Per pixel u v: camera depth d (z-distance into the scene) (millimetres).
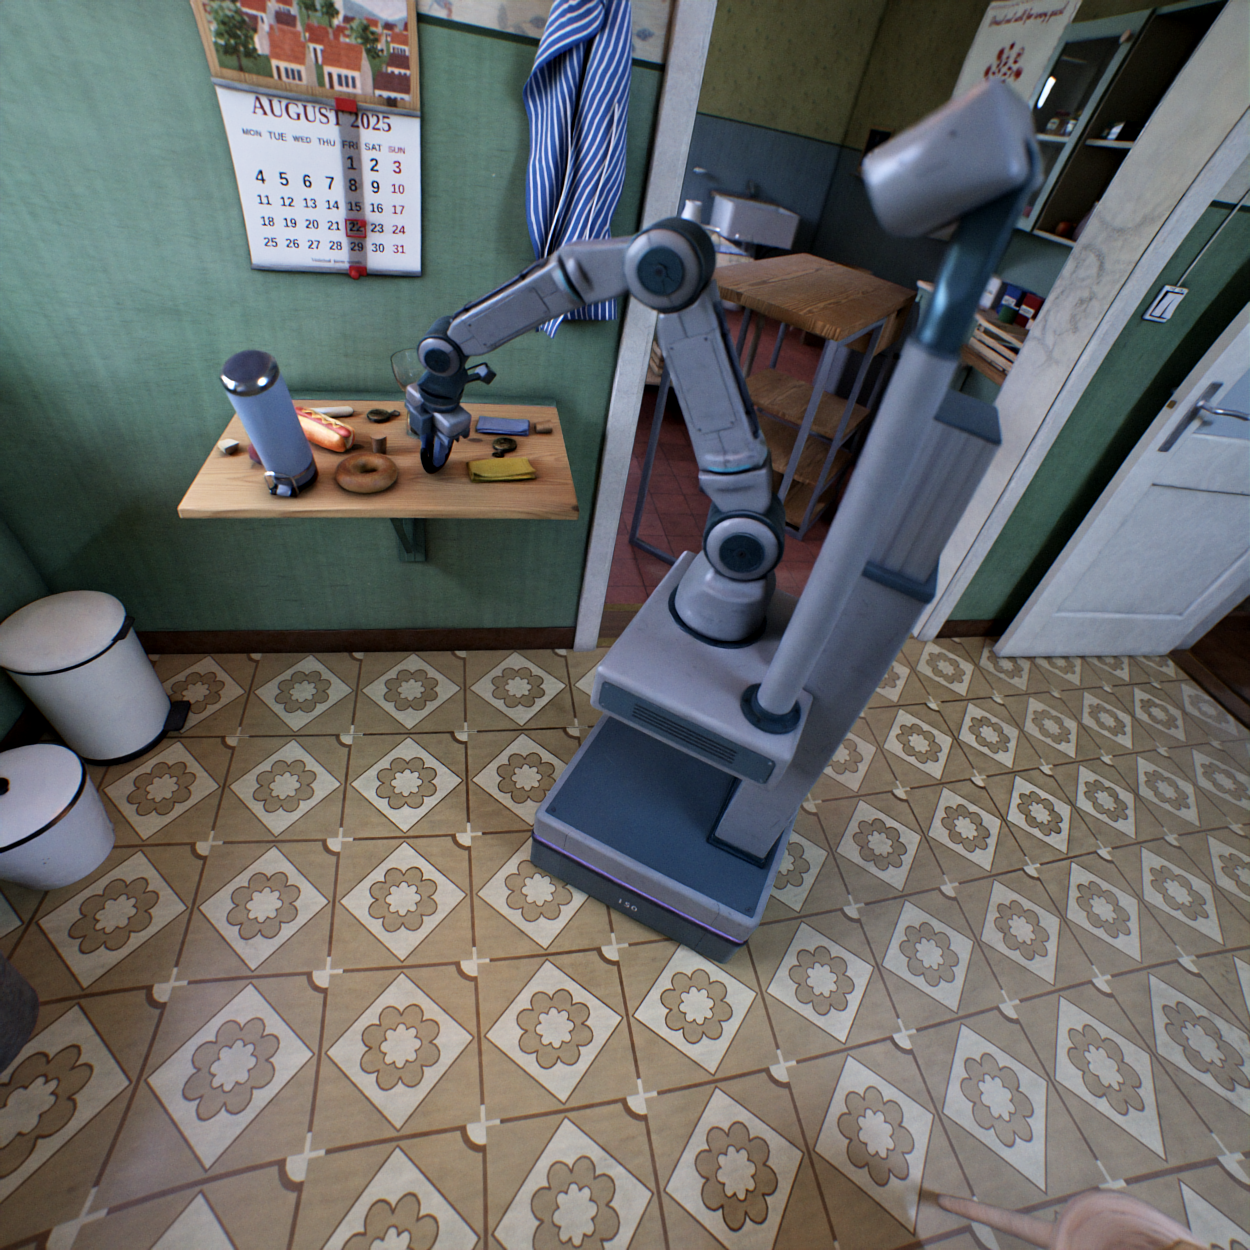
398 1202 922
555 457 1189
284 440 884
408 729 1628
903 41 3927
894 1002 1282
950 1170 1064
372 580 1631
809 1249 958
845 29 4144
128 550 1414
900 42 3956
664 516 2566
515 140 1021
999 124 387
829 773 1740
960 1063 1201
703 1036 1186
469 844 1423
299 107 923
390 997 1146
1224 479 1778
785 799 1090
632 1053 1144
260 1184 913
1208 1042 1312
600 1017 1187
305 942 1190
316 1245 878
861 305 1859
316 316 1159
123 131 910
